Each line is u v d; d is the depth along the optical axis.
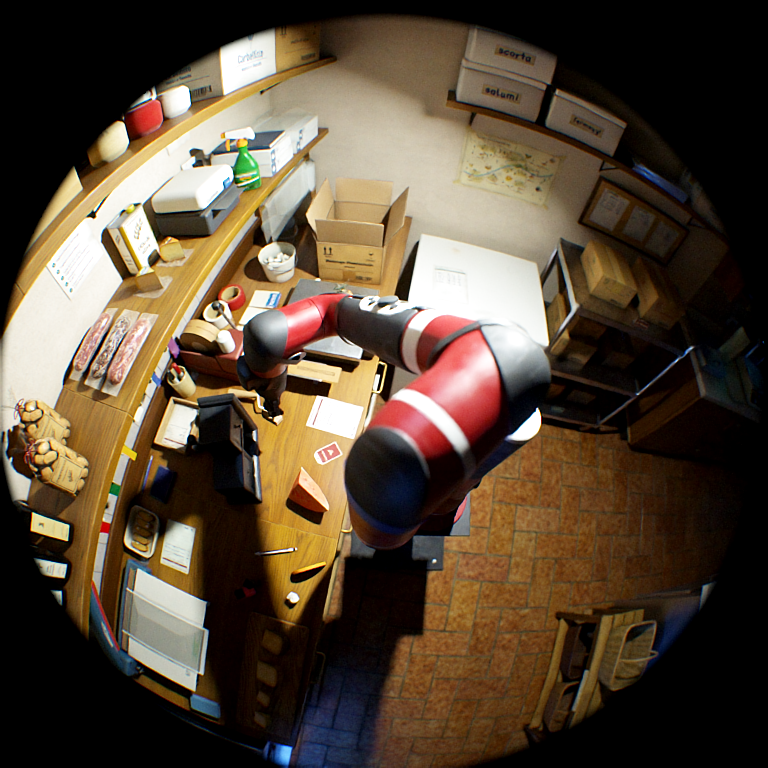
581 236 1.379
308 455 0.997
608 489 1.911
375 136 1.177
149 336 0.610
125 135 0.308
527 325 1.333
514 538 1.761
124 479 0.812
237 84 0.480
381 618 1.532
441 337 0.388
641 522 1.801
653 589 1.557
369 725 1.197
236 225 0.783
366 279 1.290
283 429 1.027
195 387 1.063
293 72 0.625
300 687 0.675
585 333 1.461
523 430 0.459
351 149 1.252
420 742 1.136
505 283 1.436
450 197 1.406
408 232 1.487
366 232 1.076
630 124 0.743
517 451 2.004
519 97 0.719
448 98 0.814
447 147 1.169
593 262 1.209
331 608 1.540
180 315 0.659
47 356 0.472
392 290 1.305
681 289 1.368
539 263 1.618
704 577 1.535
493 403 0.298
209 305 1.107
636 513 1.831
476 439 0.289
